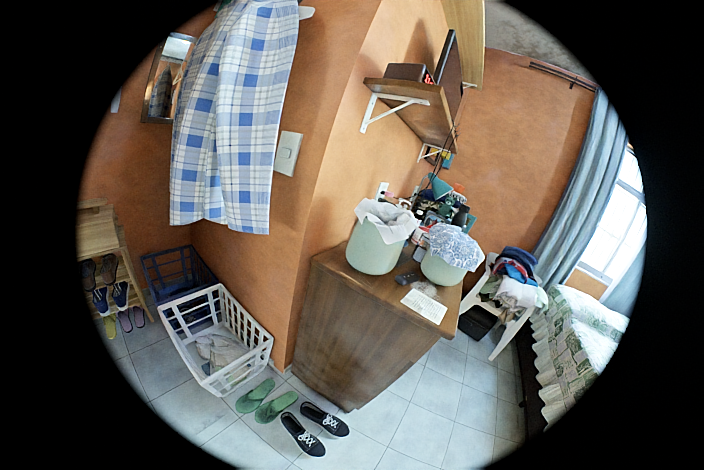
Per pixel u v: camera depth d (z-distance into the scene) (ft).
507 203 5.232
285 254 1.853
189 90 1.217
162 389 1.563
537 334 3.568
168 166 2.571
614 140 2.759
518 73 3.920
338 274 1.658
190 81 1.185
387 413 2.520
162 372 1.801
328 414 2.111
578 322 2.730
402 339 1.553
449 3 1.304
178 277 3.562
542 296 3.628
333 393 2.389
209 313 3.137
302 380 2.754
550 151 4.174
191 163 1.105
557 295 3.779
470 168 5.580
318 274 1.861
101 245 1.450
